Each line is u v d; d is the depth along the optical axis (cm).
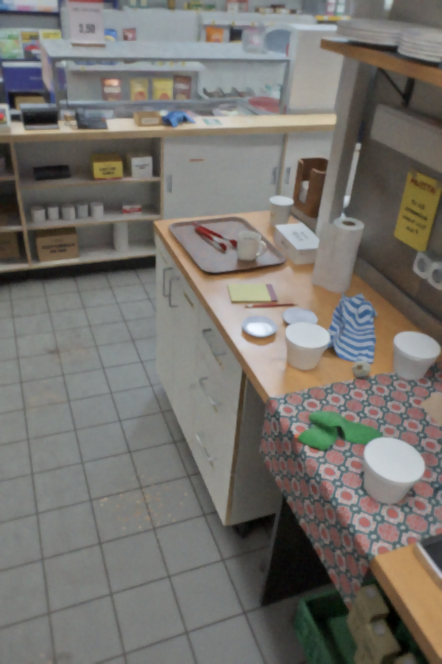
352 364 148.7
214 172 347.0
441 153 140.8
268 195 372.7
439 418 131.9
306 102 370.8
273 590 178.7
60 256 345.1
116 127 314.2
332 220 197.4
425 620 91.5
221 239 207.5
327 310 171.0
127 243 362.0
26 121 303.9
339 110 180.4
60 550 194.3
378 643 154.3
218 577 189.6
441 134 140.2
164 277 208.0
